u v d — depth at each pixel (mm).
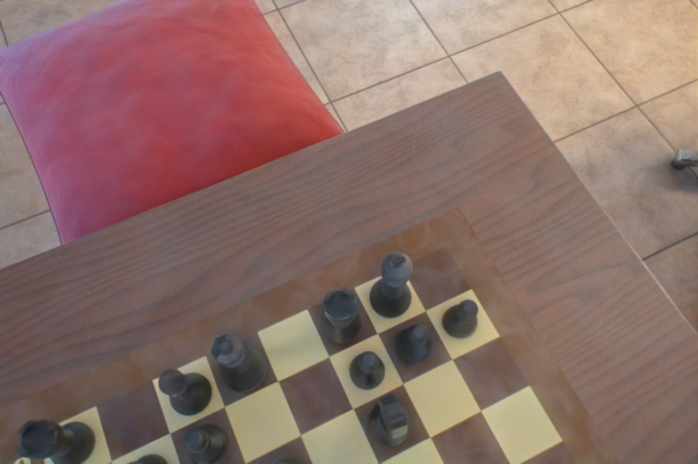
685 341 474
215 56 760
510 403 453
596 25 1534
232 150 717
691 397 456
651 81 1459
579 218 520
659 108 1425
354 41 1510
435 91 1444
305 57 1487
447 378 460
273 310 483
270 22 1535
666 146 1379
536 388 458
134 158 700
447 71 1470
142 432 443
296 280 494
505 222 518
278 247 507
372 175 538
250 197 527
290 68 788
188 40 767
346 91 1443
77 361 465
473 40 1513
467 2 1567
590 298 489
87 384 457
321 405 451
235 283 493
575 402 453
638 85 1454
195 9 796
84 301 486
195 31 776
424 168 541
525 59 1487
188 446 396
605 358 468
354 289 491
